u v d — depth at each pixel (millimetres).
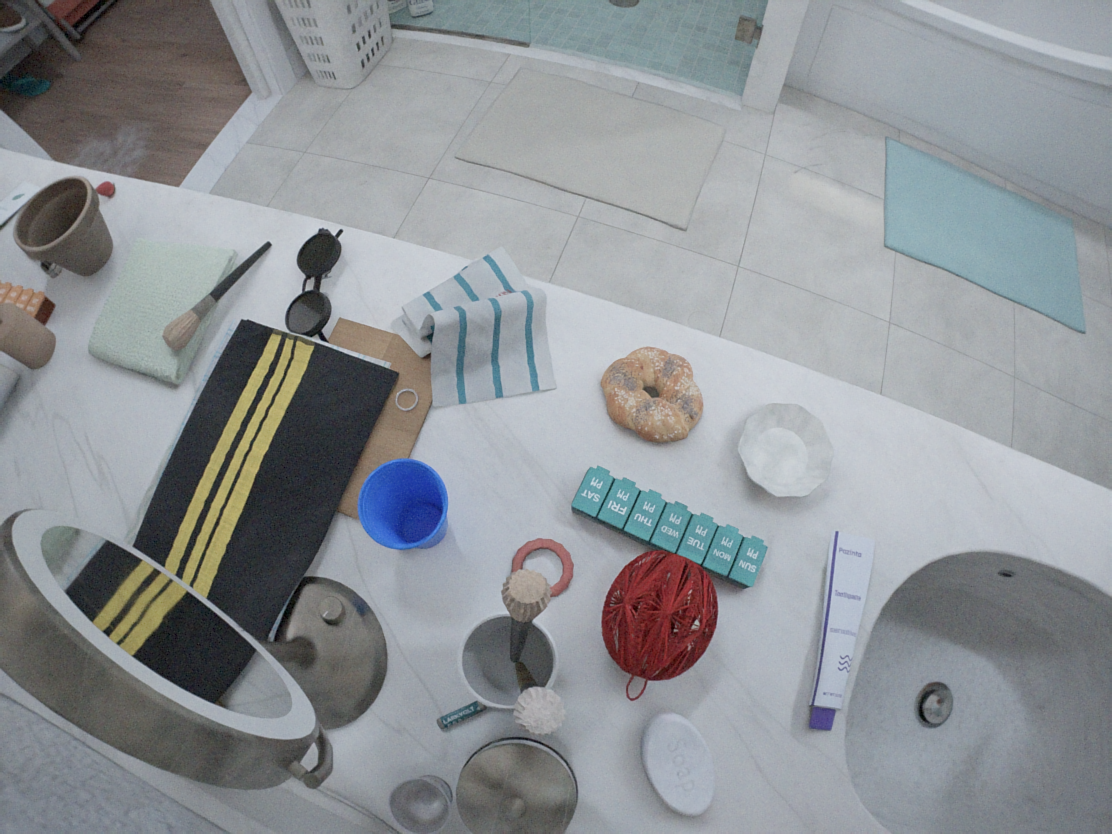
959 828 565
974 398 1537
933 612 680
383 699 505
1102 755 559
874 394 602
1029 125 1603
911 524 555
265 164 1827
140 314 618
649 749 465
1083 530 545
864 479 571
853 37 1643
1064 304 1643
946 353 1585
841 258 1688
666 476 575
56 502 560
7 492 563
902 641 674
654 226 1716
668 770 461
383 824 459
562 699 506
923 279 1670
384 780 478
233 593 524
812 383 606
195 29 2161
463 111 1883
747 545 526
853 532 554
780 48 1636
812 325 1610
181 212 693
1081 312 1634
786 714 497
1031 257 1710
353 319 632
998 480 568
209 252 641
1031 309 1645
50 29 1988
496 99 1886
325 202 1760
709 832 461
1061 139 1590
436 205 1746
